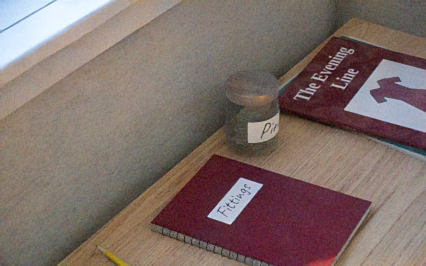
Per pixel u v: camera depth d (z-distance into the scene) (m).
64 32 0.974
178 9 1.232
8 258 1.100
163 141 1.301
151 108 1.251
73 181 1.160
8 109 1.001
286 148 1.247
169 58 1.250
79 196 1.180
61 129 1.109
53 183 1.128
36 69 1.019
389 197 1.159
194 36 1.283
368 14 1.591
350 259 1.071
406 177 1.191
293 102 1.307
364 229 1.113
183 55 1.275
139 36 1.180
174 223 1.111
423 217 1.127
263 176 1.180
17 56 0.932
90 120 1.150
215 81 1.365
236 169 1.193
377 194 1.165
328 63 1.388
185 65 1.287
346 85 1.339
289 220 1.111
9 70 0.923
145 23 1.157
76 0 1.025
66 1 1.024
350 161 1.221
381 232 1.107
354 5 1.599
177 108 1.304
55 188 1.134
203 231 1.098
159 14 1.176
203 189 1.161
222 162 1.205
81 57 1.076
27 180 1.086
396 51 1.443
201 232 1.097
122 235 1.114
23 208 1.095
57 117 1.096
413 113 1.279
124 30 1.127
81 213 1.194
